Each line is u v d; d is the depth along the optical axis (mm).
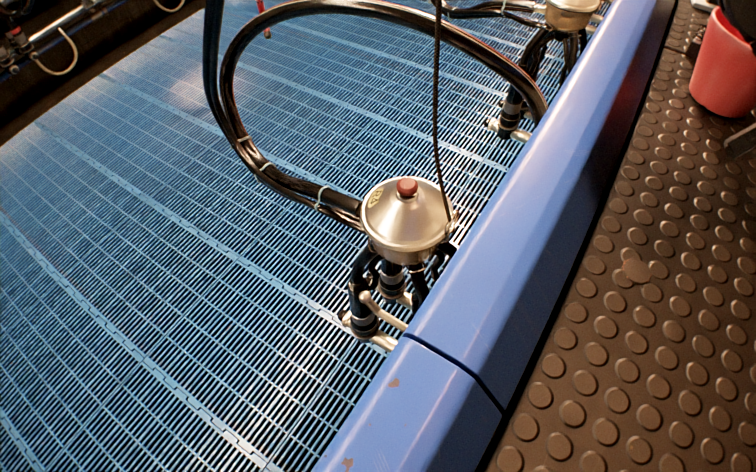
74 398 1130
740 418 263
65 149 1755
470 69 1949
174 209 1513
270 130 1748
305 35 2186
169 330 1240
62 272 1372
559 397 282
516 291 284
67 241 1456
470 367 255
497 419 269
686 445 257
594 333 307
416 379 250
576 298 324
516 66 596
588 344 303
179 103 1883
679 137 426
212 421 1084
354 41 2131
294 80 1951
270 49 2109
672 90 473
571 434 268
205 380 1155
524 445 265
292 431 1067
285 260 1375
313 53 2067
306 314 1271
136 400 1119
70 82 2273
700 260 339
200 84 1959
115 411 1112
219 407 1126
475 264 294
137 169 1649
